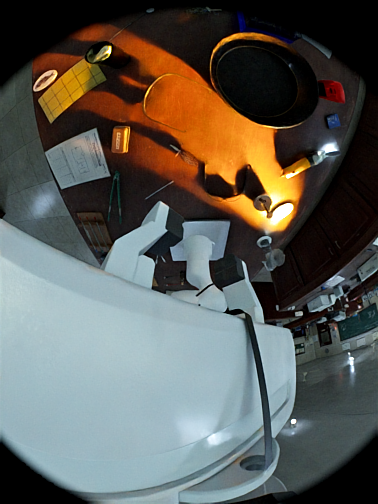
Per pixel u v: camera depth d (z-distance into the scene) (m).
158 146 0.420
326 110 0.181
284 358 0.070
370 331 3.252
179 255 0.912
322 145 0.307
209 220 0.688
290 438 0.784
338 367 2.965
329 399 1.314
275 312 2.734
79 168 0.448
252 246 0.842
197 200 0.611
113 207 0.638
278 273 2.214
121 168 0.481
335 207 1.057
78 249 2.339
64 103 0.204
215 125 0.352
